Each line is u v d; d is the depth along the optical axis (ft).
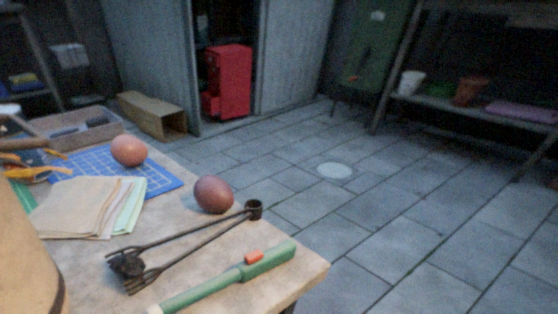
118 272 1.121
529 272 4.231
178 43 6.442
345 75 7.662
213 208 1.441
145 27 7.065
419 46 7.475
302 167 6.565
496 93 6.817
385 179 6.158
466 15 6.559
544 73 6.112
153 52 7.390
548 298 3.906
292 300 1.220
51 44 8.502
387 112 8.796
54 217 1.446
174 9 5.995
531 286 4.055
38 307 0.800
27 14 7.834
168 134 8.004
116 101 10.158
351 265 4.419
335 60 9.266
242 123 8.474
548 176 6.068
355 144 7.339
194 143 7.632
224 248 1.341
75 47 7.830
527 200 5.481
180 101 7.564
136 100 8.310
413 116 8.368
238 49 7.373
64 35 8.013
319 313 3.826
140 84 8.740
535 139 6.701
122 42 8.357
